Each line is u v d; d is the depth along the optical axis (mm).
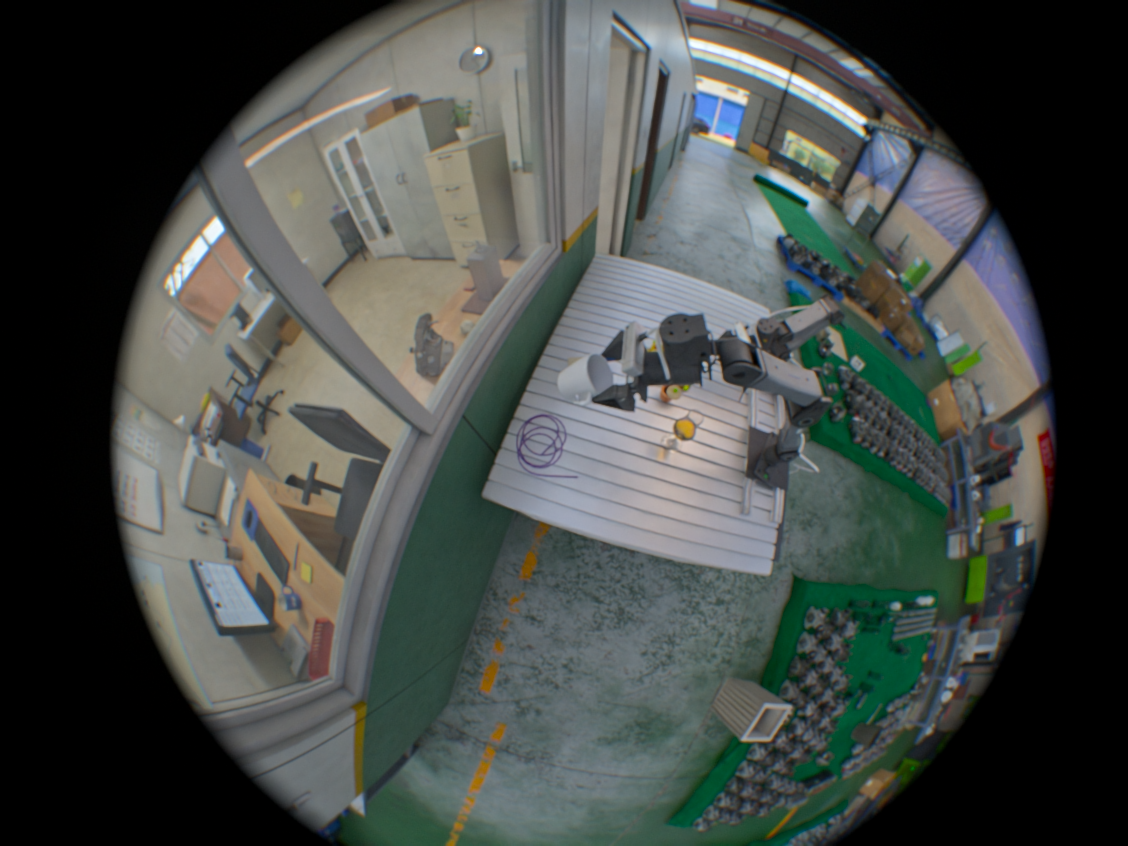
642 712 1106
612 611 1363
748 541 728
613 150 1239
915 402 1908
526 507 758
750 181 4919
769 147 7601
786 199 4756
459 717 1032
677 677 1196
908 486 1521
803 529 1523
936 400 1979
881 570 1336
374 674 415
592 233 1143
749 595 1377
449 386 617
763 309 1116
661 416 885
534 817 645
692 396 903
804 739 686
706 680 1175
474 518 950
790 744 695
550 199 678
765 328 655
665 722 1067
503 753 941
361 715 321
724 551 730
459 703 1078
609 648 1279
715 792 643
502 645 1262
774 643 1222
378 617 472
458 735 967
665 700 1135
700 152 6108
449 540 784
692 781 805
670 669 1220
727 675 1177
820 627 1022
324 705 232
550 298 983
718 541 730
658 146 1844
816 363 1901
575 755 966
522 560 1456
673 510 764
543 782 843
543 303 937
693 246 2667
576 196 782
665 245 2620
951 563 1146
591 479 792
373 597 458
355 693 342
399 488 558
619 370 930
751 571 694
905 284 2168
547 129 441
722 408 897
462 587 983
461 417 673
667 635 1305
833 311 570
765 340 684
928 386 2322
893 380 1983
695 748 954
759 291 2429
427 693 748
